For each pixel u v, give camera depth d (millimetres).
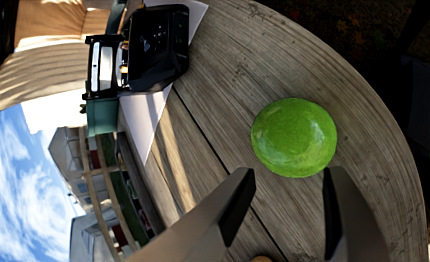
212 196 52
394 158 64
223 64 167
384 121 69
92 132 519
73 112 2311
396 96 324
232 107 167
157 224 368
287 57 117
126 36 268
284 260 139
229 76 164
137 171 437
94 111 473
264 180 150
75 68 847
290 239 133
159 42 185
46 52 733
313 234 115
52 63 729
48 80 659
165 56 188
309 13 610
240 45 147
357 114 85
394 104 339
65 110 2160
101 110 490
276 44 121
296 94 118
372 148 78
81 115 2498
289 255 133
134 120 402
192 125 221
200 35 185
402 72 268
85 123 2830
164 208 344
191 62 204
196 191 238
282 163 84
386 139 69
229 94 167
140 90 227
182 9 185
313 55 101
